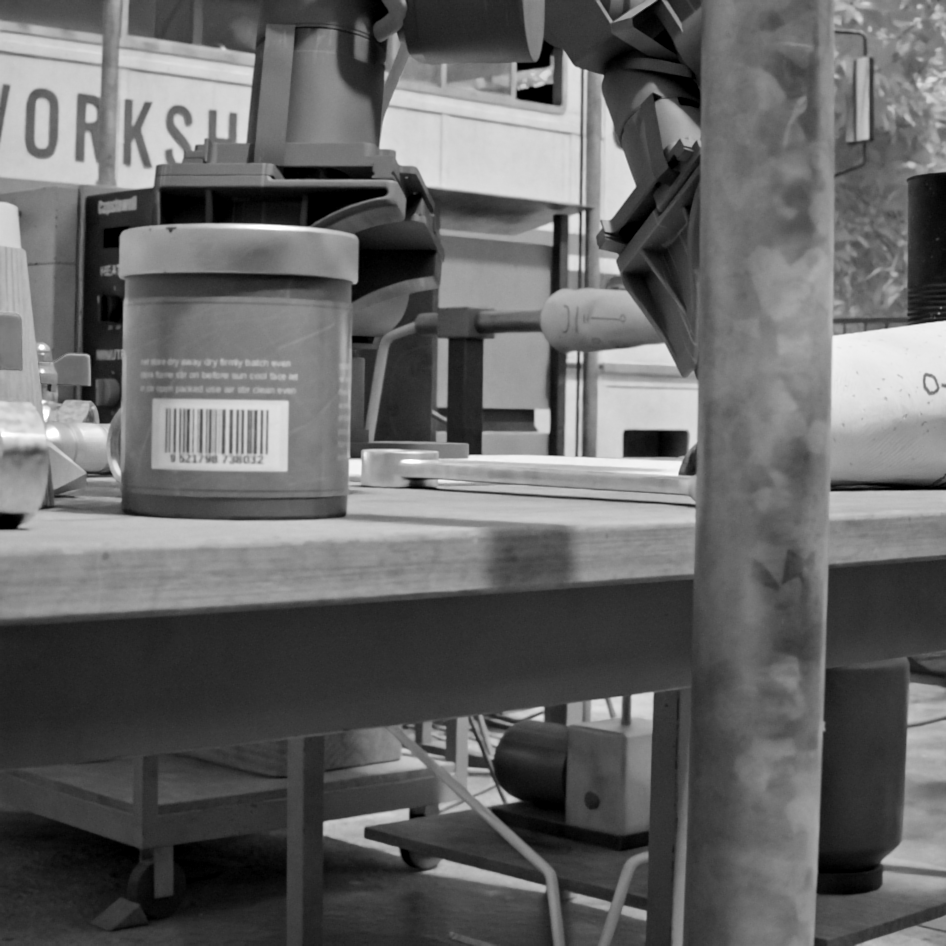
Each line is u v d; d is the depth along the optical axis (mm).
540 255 5002
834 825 2616
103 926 3075
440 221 4728
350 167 800
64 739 582
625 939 3083
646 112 1155
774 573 596
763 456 595
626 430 7921
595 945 3046
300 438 669
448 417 3029
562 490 959
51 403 1105
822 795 2621
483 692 699
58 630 580
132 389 677
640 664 755
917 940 3063
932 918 2571
